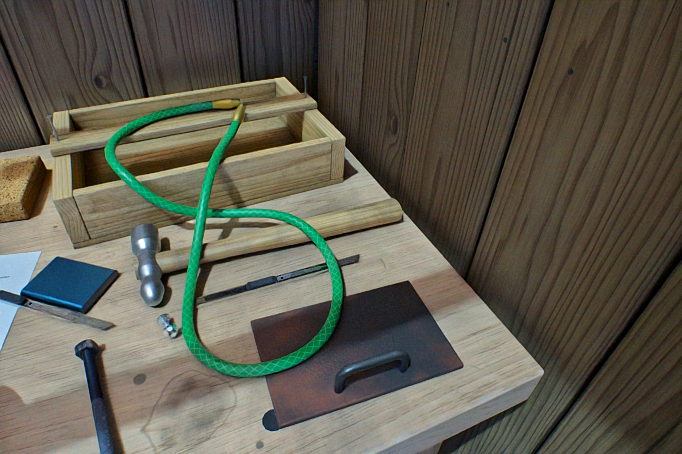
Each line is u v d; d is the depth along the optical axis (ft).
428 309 1.470
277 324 1.375
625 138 0.986
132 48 2.110
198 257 1.497
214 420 1.152
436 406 1.207
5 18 1.830
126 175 1.535
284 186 1.884
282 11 2.303
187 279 1.448
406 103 1.796
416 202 1.901
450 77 1.497
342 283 1.545
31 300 1.401
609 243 1.087
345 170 2.101
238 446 1.103
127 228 1.664
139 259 1.485
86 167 1.991
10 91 1.999
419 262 1.641
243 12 2.226
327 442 1.120
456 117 1.520
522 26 1.172
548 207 1.241
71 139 1.718
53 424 1.121
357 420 1.168
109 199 1.563
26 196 1.739
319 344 1.290
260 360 1.287
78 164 1.829
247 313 1.427
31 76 1.999
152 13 2.058
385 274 1.586
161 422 1.141
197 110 1.920
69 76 2.066
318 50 2.489
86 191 1.515
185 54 2.231
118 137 1.686
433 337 1.360
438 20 1.482
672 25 0.840
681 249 0.948
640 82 0.925
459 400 1.223
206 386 1.225
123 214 1.623
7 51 1.954
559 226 1.220
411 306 1.452
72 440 1.093
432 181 1.750
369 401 1.211
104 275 1.480
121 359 1.278
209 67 2.320
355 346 1.324
